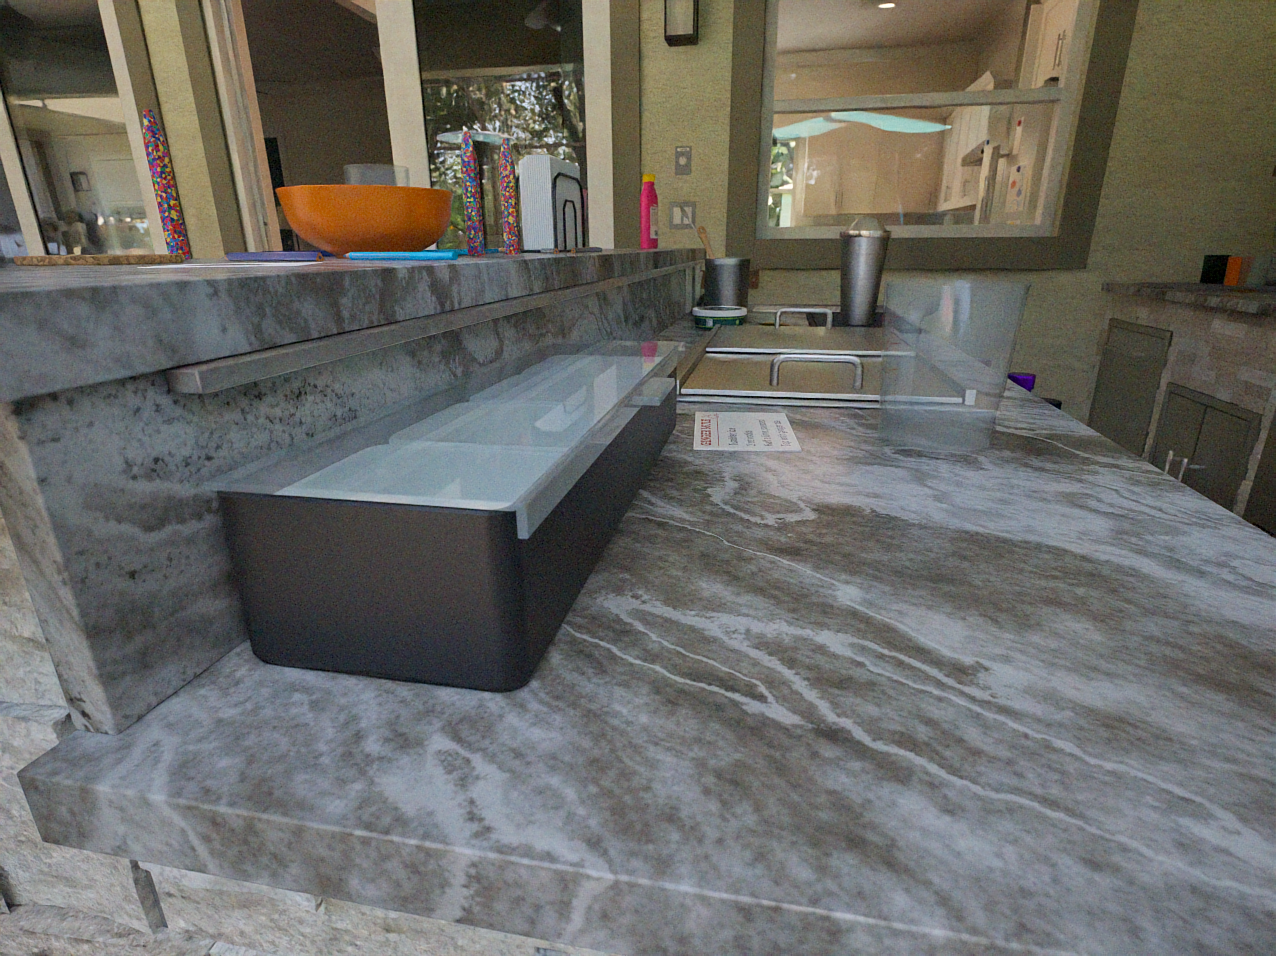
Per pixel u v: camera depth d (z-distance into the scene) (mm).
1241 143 2494
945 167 6859
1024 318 2822
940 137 7080
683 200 2935
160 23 3137
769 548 373
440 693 254
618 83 2821
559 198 1002
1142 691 253
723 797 206
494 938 236
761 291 2993
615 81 2821
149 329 229
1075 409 2895
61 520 210
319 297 312
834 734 232
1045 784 210
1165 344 2298
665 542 382
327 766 219
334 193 576
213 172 3299
